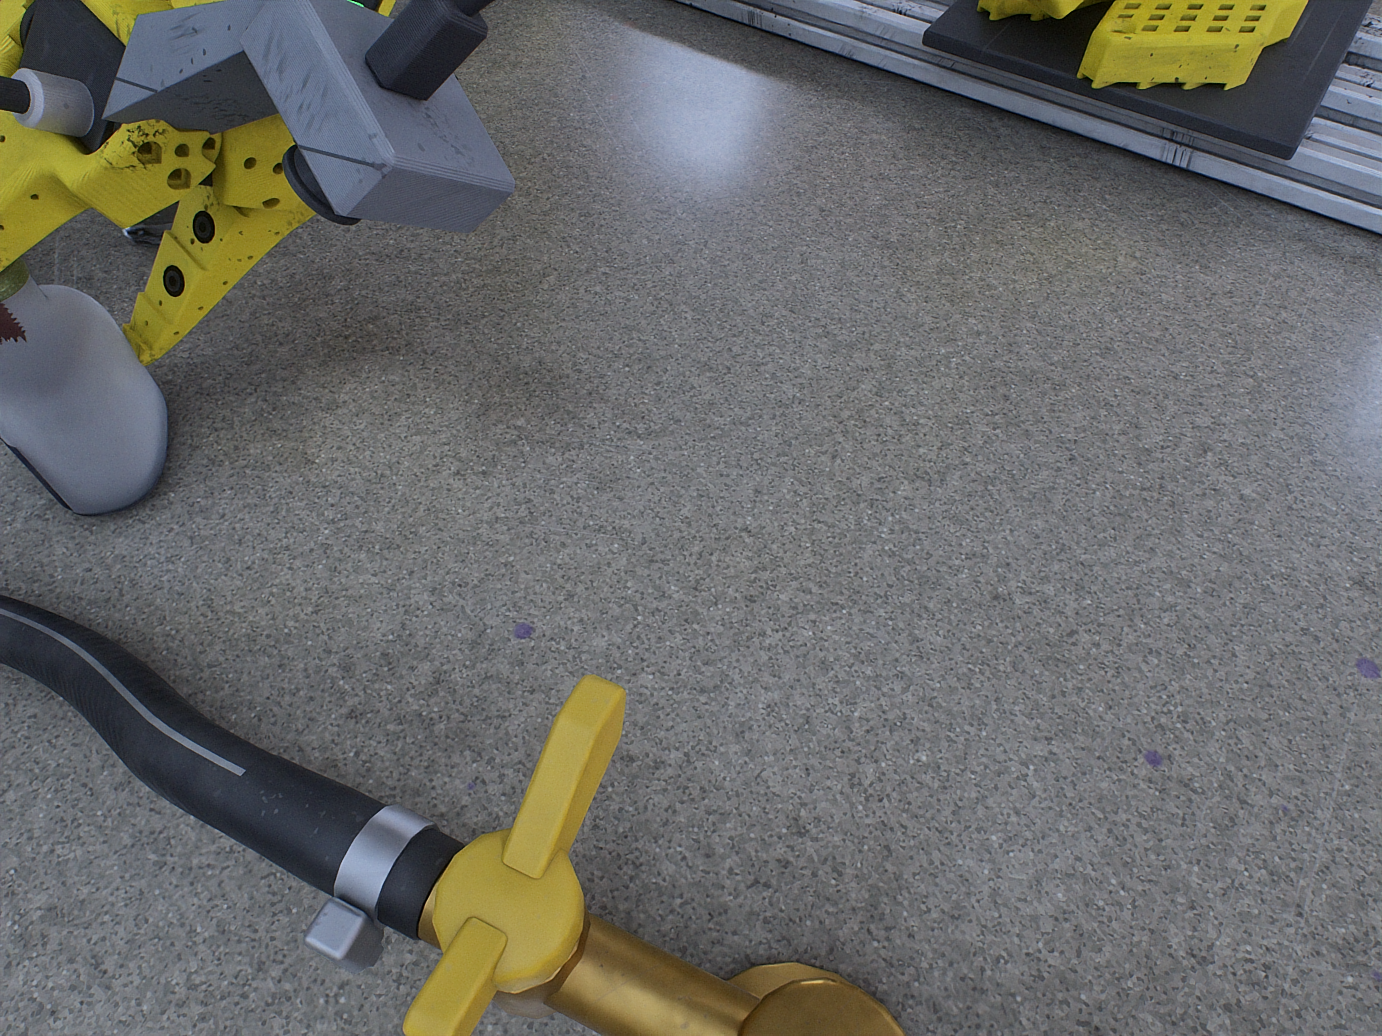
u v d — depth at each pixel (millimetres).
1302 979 183
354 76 147
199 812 159
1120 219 325
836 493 254
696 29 403
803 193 334
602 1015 139
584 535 246
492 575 238
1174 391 276
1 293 208
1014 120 361
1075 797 204
